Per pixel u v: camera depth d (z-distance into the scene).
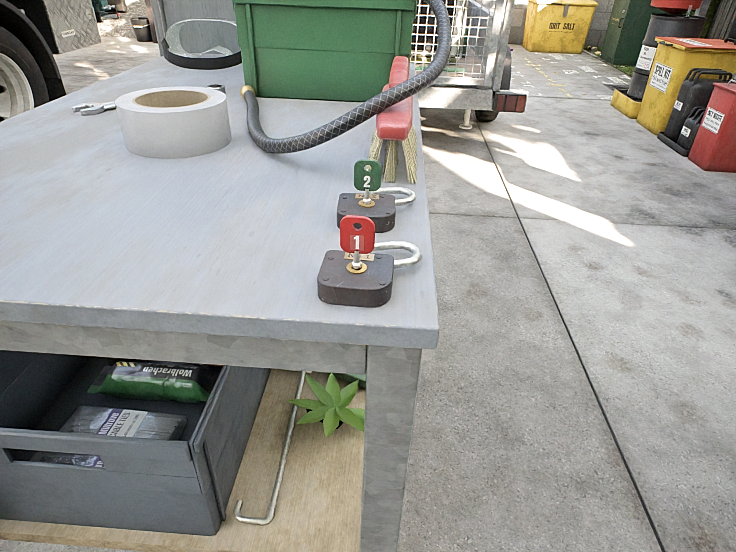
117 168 0.483
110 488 0.512
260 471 0.626
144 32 6.050
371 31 0.674
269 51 0.698
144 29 6.031
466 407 1.289
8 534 0.553
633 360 1.463
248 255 0.352
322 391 0.693
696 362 1.464
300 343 0.315
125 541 0.547
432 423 1.241
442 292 1.730
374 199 0.405
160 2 0.987
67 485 0.514
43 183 0.447
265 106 0.694
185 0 0.985
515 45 6.871
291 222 0.397
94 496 0.522
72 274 0.325
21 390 0.634
